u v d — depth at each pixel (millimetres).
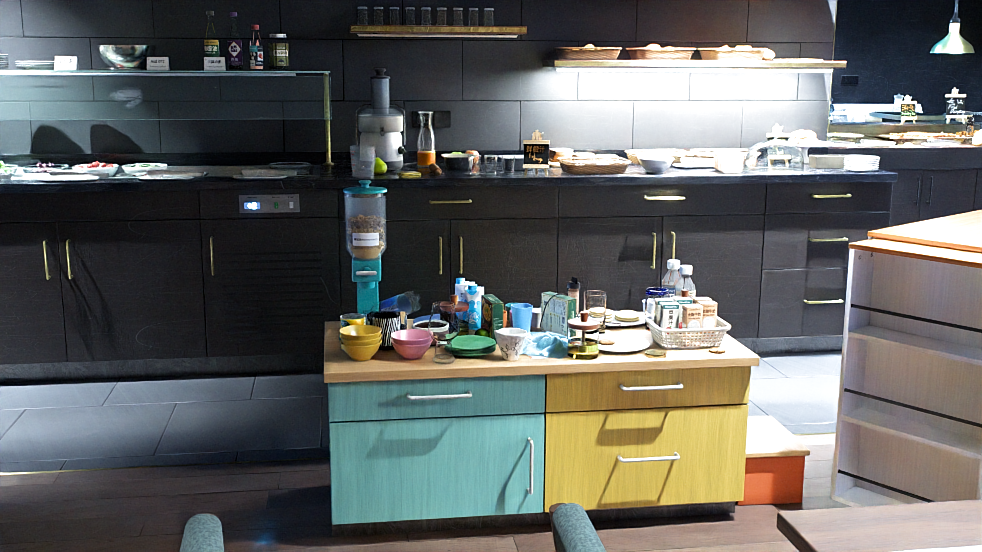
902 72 10303
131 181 4500
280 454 3839
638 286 4937
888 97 10335
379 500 3103
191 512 3347
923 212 7176
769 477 3405
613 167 4856
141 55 4720
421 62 5287
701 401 3190
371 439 3061
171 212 4555
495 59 5340
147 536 3177
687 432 3204
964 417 3027
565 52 5154
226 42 5133
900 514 1593
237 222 4605
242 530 3221
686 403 3184
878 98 10322
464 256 4785
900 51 10257
